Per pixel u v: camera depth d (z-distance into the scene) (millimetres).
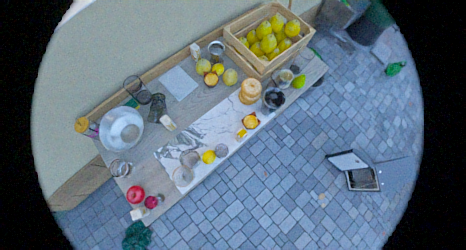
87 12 469
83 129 656
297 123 1761
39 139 655
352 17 1534
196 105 878
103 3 487
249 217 1468
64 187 1052
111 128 784
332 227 1462
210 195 1510
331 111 1822
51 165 834
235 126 852
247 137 838
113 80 770
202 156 757
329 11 1687
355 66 2042
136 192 678
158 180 759
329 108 1835
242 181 1559
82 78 641
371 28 1919
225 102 889
